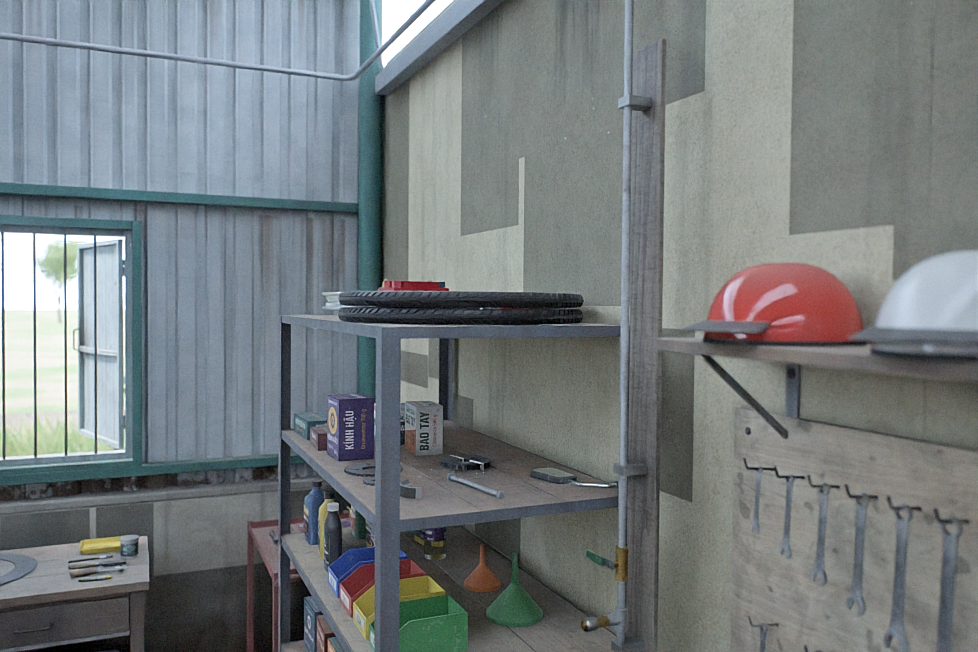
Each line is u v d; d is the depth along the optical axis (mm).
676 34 1744
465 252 2864
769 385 1491
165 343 3574
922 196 1200
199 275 3643
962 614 1124
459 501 1762
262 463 3688
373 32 3728
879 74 1269
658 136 1597
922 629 1182
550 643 1871
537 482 1952
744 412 1526
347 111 3877
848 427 1312
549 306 1797
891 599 1230
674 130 1751
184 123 3581
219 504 3613
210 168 3630
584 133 2103
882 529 1245
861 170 1300
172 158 3584
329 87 3839
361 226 3762
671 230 1762
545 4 2301
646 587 1638
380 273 3794
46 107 3375
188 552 3565
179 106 3573
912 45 1215
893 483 1226
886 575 1238
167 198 3490
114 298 3606
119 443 3528
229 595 3643
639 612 1662
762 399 1507
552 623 1988
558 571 2238
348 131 3882
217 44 3628
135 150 3508
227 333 3699
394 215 3649
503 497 1800
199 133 3627
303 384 3827
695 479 1689
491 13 2649
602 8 2020
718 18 1618
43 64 3351
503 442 2509
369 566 2149
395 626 1603
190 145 3593
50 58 3376
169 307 3595
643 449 1647
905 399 1227
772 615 1460
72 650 3387
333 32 3853
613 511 1979
